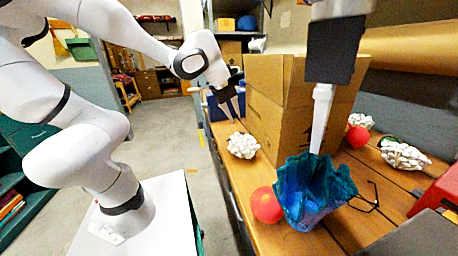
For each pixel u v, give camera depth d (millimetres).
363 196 389
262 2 1464
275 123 449
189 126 2577
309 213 260
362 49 550
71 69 1622
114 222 411
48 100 278
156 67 3966
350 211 354
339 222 332
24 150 1113
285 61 707
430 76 509
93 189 351
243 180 461
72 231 1030
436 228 238
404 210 346
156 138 2238
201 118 2413
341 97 427
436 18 470
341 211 355
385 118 669
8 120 1037
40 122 293
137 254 409
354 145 564
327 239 302
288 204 371
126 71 3687
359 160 522
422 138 555
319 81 145
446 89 477
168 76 4508
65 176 260
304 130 449
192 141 2140
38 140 1233
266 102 493
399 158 437
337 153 562
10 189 1059
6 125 1021
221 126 799
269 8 1409
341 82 134
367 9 115
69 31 1483
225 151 599
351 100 445
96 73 1717
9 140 1025
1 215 957
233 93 583
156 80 3972
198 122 2427
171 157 1818
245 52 2156
